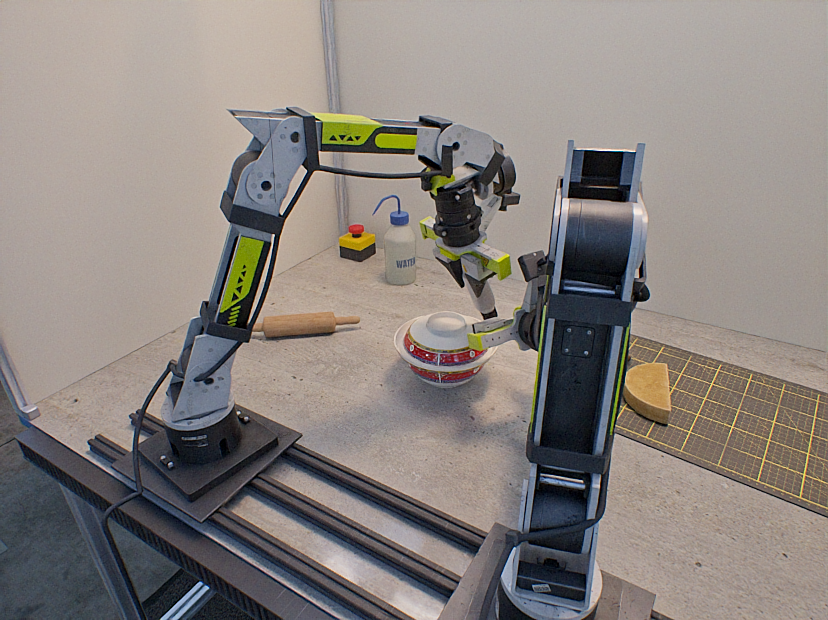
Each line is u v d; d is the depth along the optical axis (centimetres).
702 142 99.7
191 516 69.2
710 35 92.4
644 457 80.5
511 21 108.0
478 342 77.5
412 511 70.1
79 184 90.7
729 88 94.1
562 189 46.7
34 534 176.7
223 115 111.3
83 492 80.1
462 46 115.2
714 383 95.2
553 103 110.4
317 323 109.4
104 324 100.5
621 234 40.8
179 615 129.9
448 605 58.4
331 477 76.8
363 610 58.9
